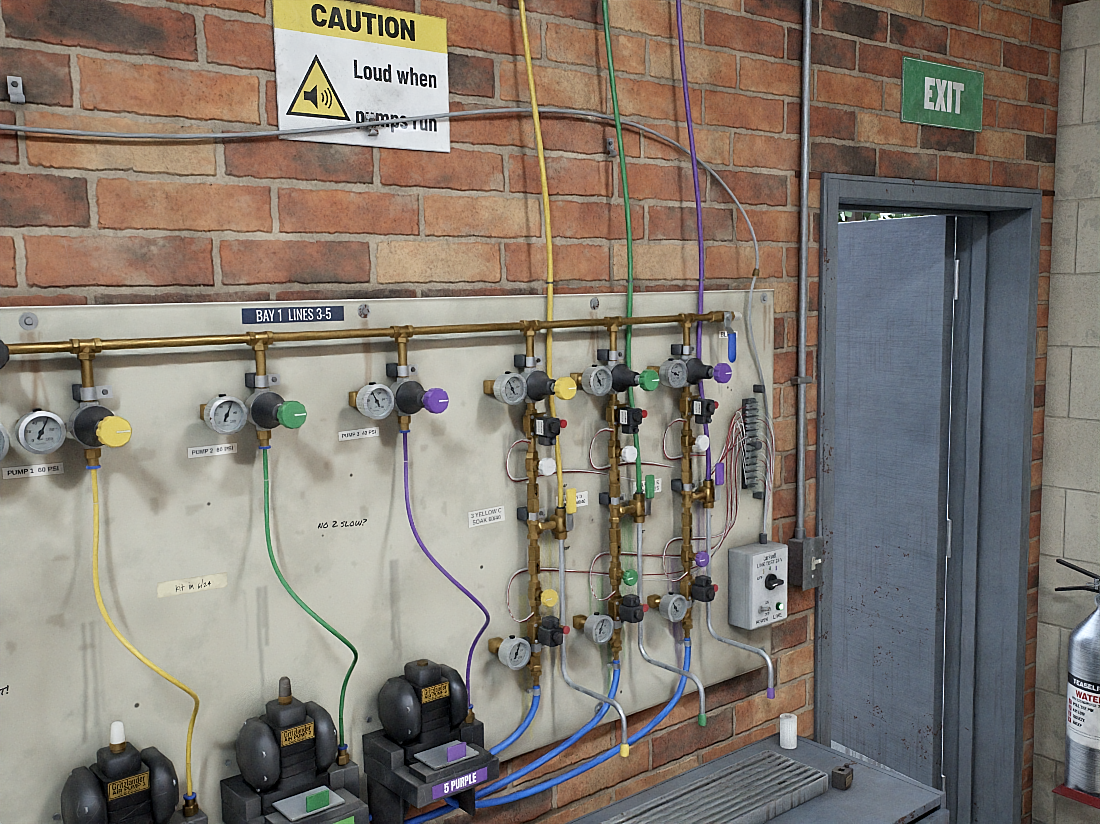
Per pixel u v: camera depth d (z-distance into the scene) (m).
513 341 1.829
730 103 2.189
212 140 1.520
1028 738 3.227
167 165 1.484
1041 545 3.176
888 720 3.439
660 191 2.084
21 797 1.388
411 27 1.704
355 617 1.676
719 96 2.166
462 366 1.766
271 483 1.569
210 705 1.538
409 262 1.739
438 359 1.735
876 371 3.370
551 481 1.908
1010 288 3.035
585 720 2.007
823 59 2.365
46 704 1.398
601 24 1.955
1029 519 3.102
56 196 1.398
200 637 1.520
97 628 1.430
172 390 1.466
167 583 1.483
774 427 2.362
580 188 1.955
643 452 2.048
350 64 1.642
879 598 3.431
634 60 2.013
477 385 1.788
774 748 2.252
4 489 1.345
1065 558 3.125
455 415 1.765
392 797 1.655
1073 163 3.013
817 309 2.425
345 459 1.642
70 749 1.421
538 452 1.883
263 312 1.539
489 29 1.802
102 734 1.446
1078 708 2.937
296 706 1.528
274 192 1.584
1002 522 3.113
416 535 1.625
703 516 2.170
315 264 1.635
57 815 1.416
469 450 1.789
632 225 2.044
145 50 1.454
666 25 2.058
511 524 1.858
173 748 1.509
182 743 1.517
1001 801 3.196
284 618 1.600
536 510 1.837
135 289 1.469
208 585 1.520
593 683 2.013
